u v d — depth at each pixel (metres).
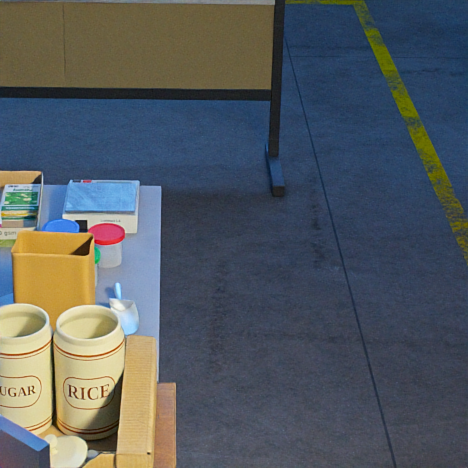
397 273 4.010
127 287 2.377
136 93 4.615
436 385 3.445
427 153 4.878
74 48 4.546
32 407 1.918
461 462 3.140
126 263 2.462
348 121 5.161
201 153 4.839
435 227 4.308
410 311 3.799
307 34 6.172
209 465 3.110
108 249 2.512
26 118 5.125
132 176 4.637
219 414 3.304
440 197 4.524
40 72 4.579
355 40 6.103
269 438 3.214
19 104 5.263
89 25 4.514
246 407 3.335
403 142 4.974
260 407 3.336
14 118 5.123
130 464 1.743
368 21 6.379
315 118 5.184
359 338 3.655
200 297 3.851
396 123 5.152
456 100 5.400
